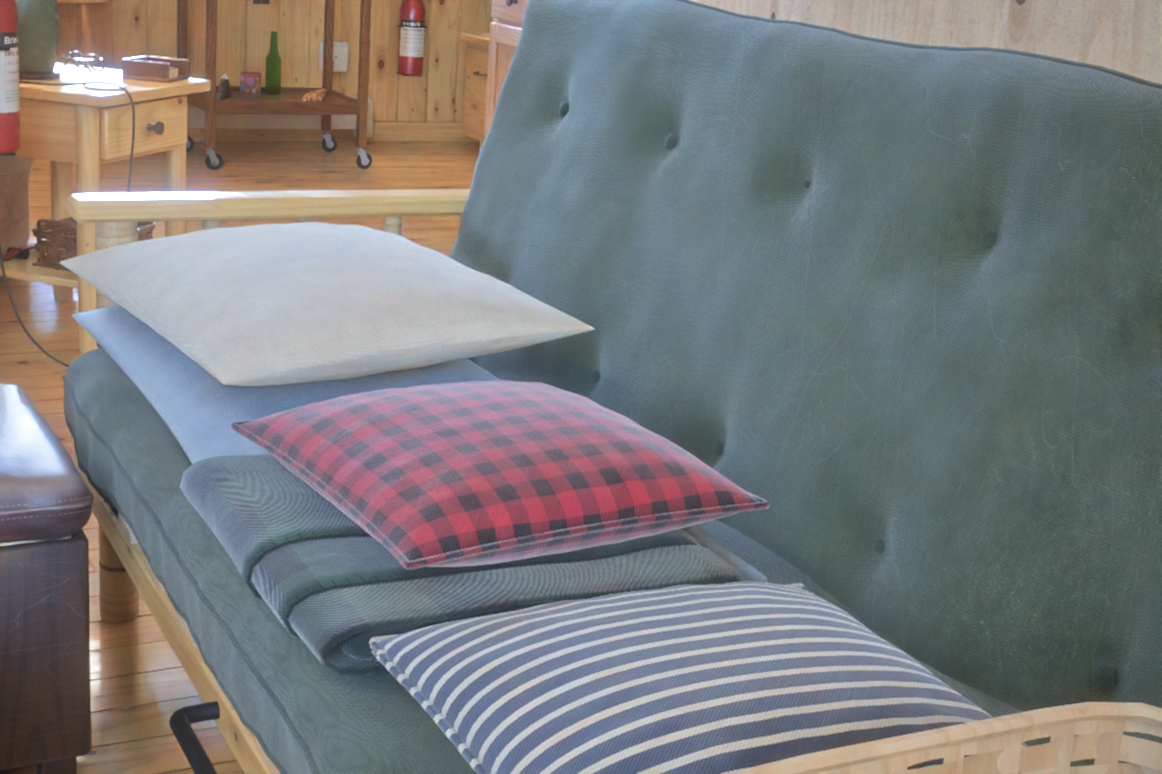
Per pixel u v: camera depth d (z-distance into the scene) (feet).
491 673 3.774
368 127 22.771
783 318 5.457
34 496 5.774
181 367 6.002
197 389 5.781
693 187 6.118
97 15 20.883
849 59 5.469
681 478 4.721
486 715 3.655
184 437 5.531
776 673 3.710
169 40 21.389
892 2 6.837
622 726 3.482
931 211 4.995
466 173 21.002
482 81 21.943
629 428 4.921
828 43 5.605
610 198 6.604
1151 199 4.272
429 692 3.856
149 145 12.047
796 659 3.794
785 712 3.559
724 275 5.802
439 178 20.482
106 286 6.392
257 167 20.267
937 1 6.583
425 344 5.552
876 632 4.822
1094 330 4.356
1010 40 6.229
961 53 5.074
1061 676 4.305
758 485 5.429
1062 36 5.987
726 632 3.901
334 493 4.573
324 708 4.159
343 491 4.555
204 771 4.823
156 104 12.052
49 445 6.130
